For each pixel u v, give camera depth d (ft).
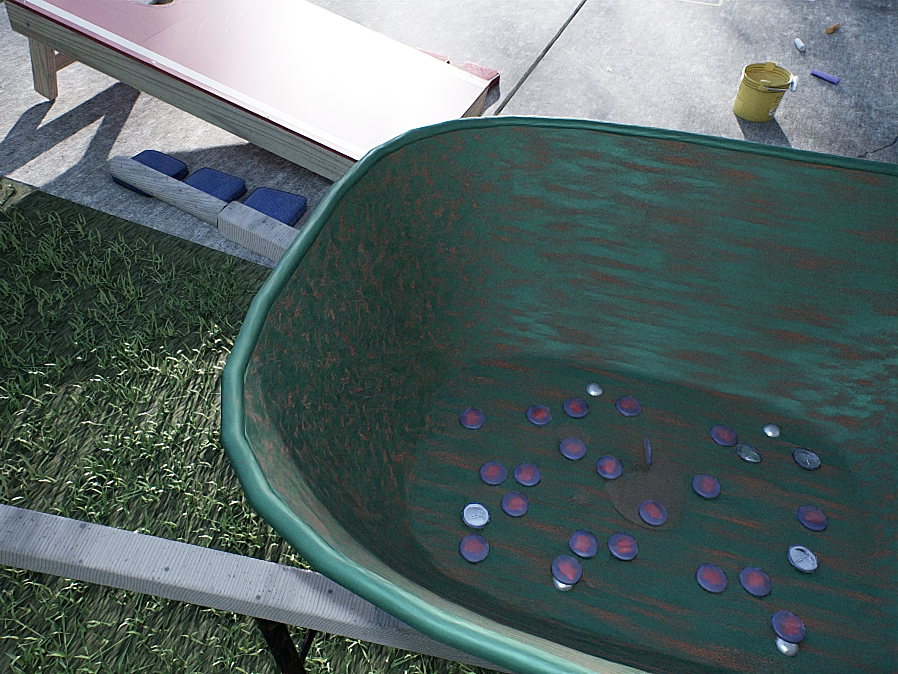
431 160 2.794
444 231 2.911
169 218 6.047
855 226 2.775
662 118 7.598
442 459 2.750
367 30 7.444
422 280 2.896
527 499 2.631
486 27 9.010
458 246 2.965
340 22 7.428
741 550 2.542
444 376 3.006
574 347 3.133
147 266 5.527
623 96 7.903
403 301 2.810
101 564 2.265
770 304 2.926
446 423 2.871
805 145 7.318
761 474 2.769
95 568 2.264
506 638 1.417
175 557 2.326
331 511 1.993
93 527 2.333
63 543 2.281
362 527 2.157
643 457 2.789
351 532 1.991
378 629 2.330
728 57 8.676
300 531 1.551
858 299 2.839
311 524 1.643
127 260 5.645
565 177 2.918
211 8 7.068
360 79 6.844
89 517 4.106
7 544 2.245
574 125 2.847
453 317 3.020
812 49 8.905
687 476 2.747
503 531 2.549
